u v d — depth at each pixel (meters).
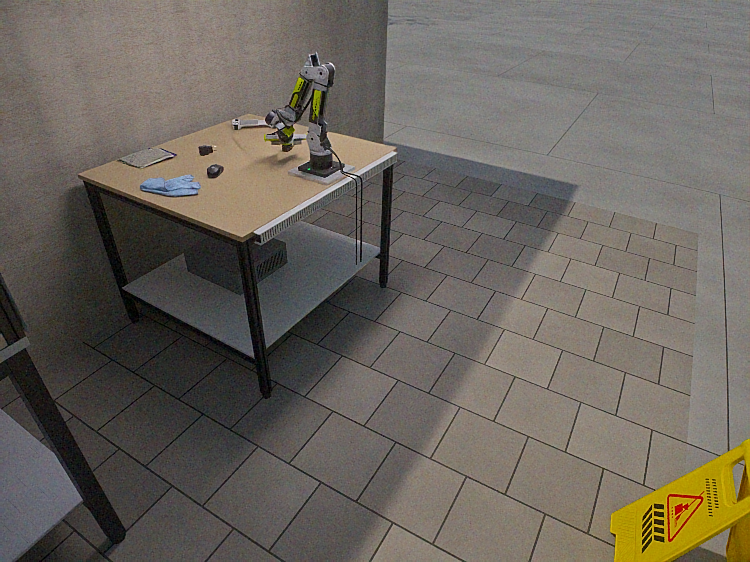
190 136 2.389
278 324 2.127
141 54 2.129
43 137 1.880
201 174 2.008
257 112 2.888
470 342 2.415
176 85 2.342
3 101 1.712
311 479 1.779
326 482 1.771
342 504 1.703
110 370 2.190
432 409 2.064
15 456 1.534
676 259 3.114
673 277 2.940
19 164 1.833
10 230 1.880
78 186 2.074
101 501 1.431
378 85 3.993
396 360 2.299
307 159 2.167
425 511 1.689
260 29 2.692
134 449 1.855
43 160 1.909
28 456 1.537
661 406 2.098
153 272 2.426
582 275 2.929
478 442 1.931
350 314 2.569
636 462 1.863
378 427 1.981
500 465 1.847
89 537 1.567
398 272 2.902
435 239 3.232
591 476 1.812
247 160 2.143
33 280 2.026
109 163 2.092
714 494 1.265
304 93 1.925
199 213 1.726
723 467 1.291
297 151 2.245
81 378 2.144
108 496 1.691
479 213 3.558
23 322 1.058
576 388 2.178
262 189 1.900
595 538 1.615
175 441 1.893
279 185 1.934
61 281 2.142
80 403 2.028
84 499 1.407
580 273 2.946
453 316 2.578
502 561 1.550
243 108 2.779
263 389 2.070
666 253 3.173
